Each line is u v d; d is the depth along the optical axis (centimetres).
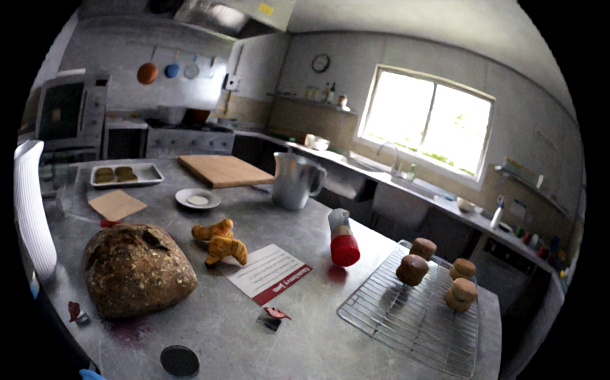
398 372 20.1
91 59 107.7
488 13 67.2
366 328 28.5
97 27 89.6
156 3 127.4
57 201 21.6
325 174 69.8
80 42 80.8
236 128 244.2
